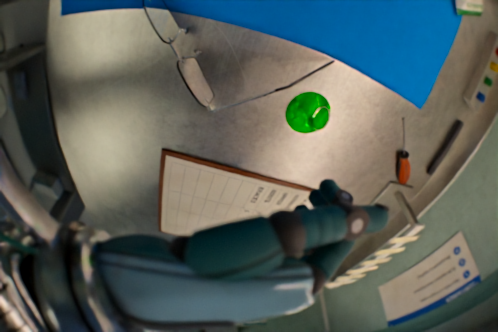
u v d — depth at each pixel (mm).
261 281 60
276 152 260
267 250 62
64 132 205
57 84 156
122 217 347
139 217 345
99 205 320
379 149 267
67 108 182
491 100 177
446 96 203
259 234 64
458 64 165
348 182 309
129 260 52
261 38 168
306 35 166
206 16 148
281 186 298
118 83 179
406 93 205
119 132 221
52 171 1114
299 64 187
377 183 319
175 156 250
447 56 161
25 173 1329
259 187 296
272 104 216
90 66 156
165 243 65
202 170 268
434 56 165
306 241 68
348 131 244
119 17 130
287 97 211
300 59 183
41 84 644
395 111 224
